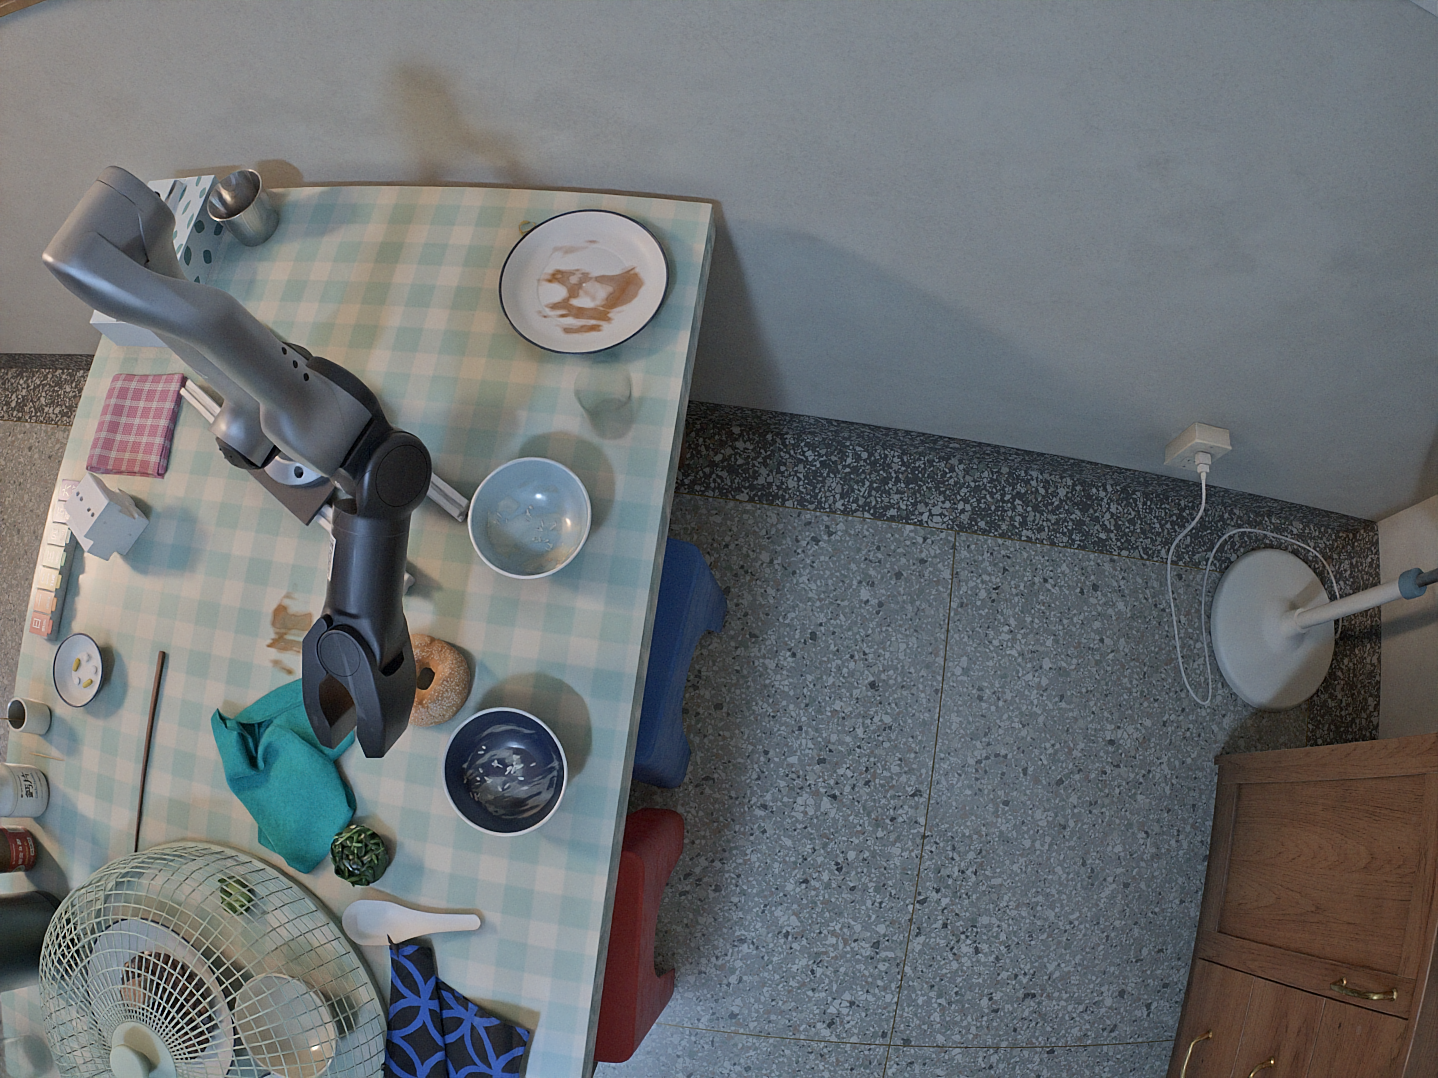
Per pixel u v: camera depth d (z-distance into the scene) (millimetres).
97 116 835
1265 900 1248
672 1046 1459
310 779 814
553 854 819
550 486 876
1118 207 868
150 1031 609
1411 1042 746
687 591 1171
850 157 887
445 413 915
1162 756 1569
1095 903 1510
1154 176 800
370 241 963
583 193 974
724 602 1571
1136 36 619
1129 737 1578
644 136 898
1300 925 1123
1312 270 864
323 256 960
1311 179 716
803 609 1633
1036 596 1638
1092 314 1100
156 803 822
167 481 900
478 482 898
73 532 820
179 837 814
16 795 753
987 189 895
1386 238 754
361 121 890
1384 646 1499
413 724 828
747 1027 1467
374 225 968
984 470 1691
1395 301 857
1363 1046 853
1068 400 1365
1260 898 1265
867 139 852
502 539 870
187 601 870
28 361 1707
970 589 1641
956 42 688
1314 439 1288
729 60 764
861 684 1603
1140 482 1641
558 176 987
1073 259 988
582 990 790
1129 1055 1436
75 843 807
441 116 882
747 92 808
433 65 795
